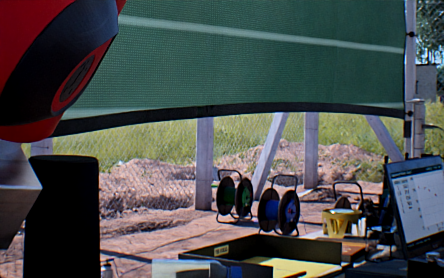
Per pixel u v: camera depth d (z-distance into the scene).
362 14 3.011
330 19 2.775
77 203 0.898
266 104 2.478
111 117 1.919
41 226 0.894
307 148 9.993
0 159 0.618
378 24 3.117
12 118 0.488
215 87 2.238
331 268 1.976
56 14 0.474
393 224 2.244
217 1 2.247
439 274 1.421
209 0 2.225
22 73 0.468
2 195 0.600
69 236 0.891
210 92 2.224
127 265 5.603
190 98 2.153
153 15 2.037
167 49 2.081
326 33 2.754
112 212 7.237
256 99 2.435
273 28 2.496
